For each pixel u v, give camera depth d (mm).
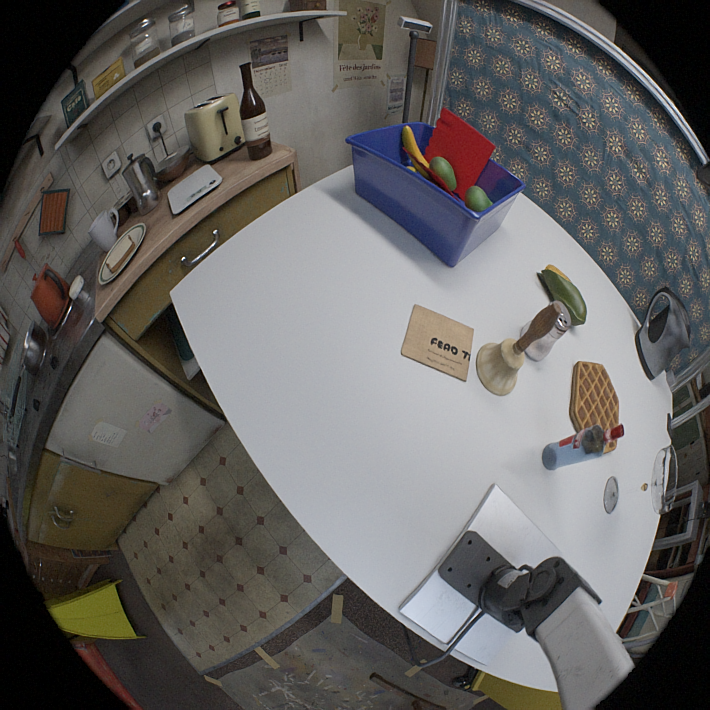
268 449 304
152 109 393
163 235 413
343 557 253
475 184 491
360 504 281
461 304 407
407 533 266
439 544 259
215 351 359
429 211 387
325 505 279
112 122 278
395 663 651
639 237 322
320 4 383
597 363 348
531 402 337
